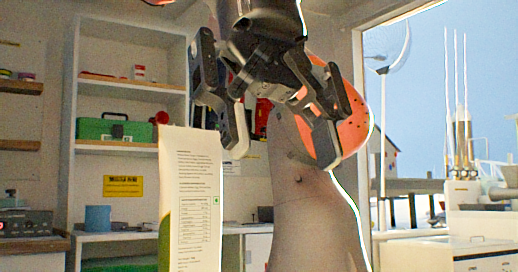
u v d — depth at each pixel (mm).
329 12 2403
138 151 2094
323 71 415
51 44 2181
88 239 1715
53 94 2159
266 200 2704
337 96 394
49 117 2137
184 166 441
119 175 2272
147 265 1912
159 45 2416
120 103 2320
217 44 354
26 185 2053
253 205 2653
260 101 2704
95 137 2013
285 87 371
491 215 3264
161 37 2298
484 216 3307
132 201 2291
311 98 379
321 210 852
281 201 900
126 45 2373
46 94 2143
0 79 1931
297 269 832
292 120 863
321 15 2441
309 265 826
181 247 430
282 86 371
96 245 2165
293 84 375
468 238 3202
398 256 3002
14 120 2048
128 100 2343
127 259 2052
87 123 2002
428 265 2805
